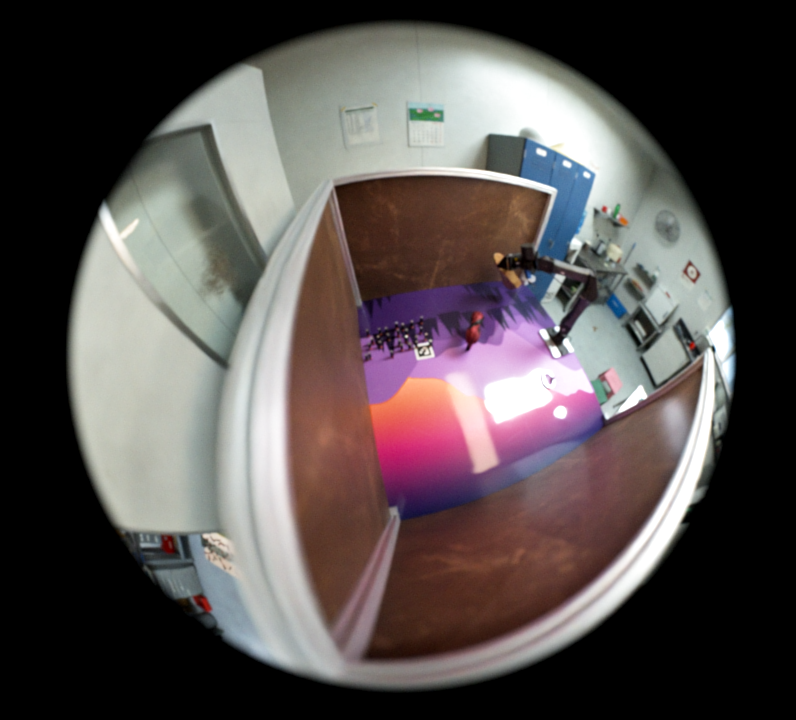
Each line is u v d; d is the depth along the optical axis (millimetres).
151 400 139
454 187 659
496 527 292
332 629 52
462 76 368
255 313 143
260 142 289
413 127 773
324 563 122
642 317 1726
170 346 190
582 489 247
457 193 685
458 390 824
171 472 140
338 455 290
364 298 1122
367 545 254
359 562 192
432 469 663
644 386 1410
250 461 82
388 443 725
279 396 124
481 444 697
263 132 275
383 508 497
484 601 91
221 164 199
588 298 599
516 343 932
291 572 60
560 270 635
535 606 51
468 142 883
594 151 622
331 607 81
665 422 169
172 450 159
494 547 213
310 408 237
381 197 663
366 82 417
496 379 837
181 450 179
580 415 696
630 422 391
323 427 264
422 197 690
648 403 379
